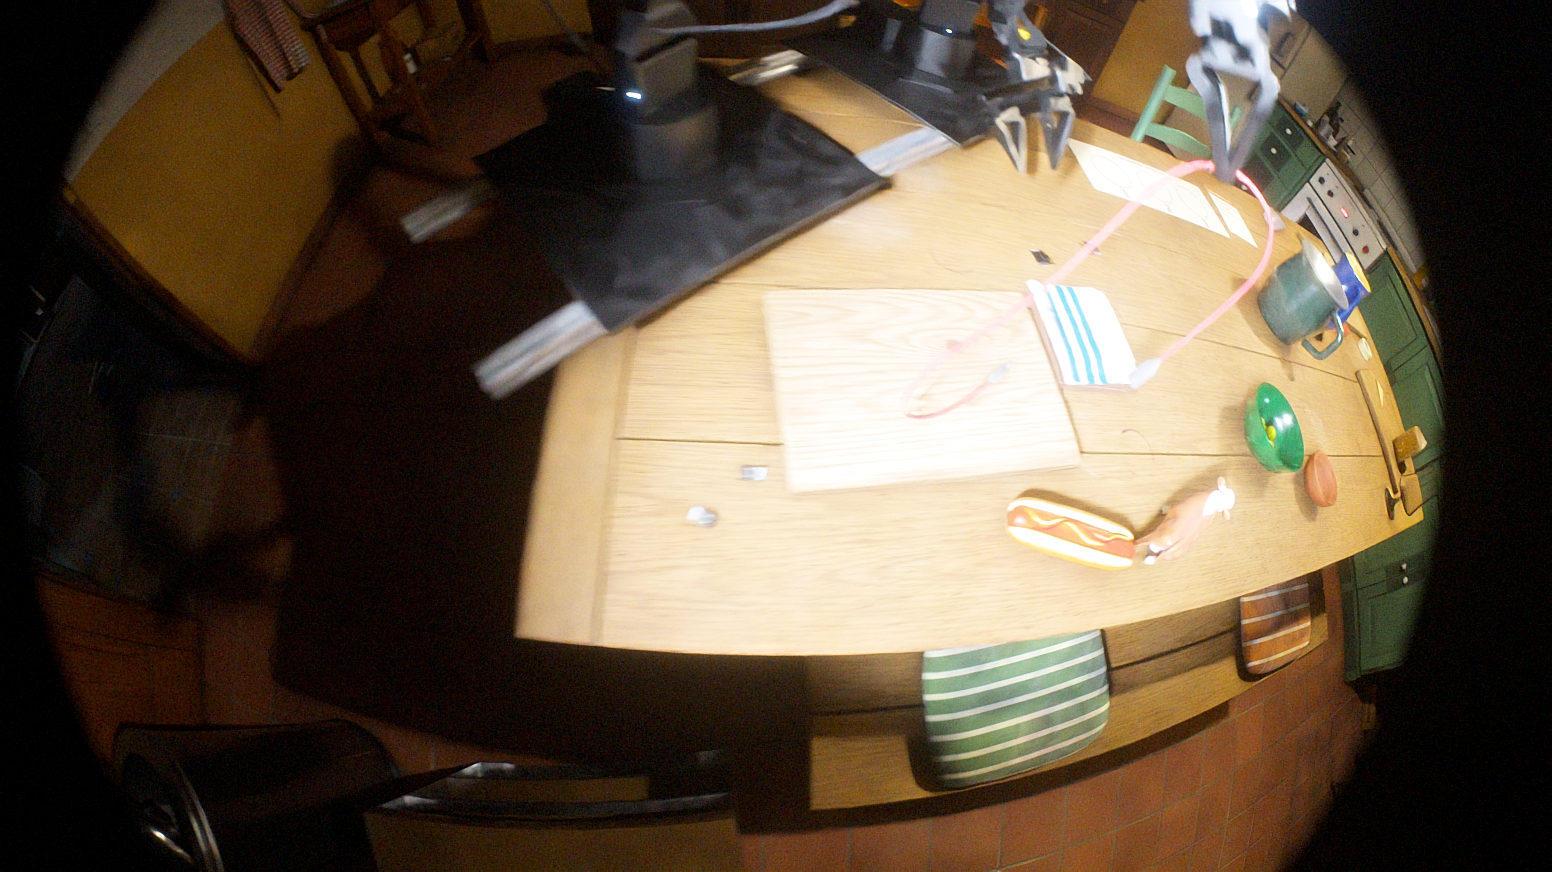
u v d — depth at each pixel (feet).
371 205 5.405
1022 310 1.560
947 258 1.721
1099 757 2.935
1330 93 2.876
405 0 4.124
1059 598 1.213
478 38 6.314
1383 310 2.590
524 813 2.038
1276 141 4.009
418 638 3.324
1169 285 1.766
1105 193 2.016
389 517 3.720
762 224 1.594
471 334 4.493
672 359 1.508
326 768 2.182
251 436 3.979
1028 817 2.780
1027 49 1.366
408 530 3.684
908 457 1.326
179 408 4.099
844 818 2.881
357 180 5.647
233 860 1.001
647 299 1.453
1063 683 1.816
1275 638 1.775
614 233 1.569
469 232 5.089
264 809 1.447
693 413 1.434
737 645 1.174
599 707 3.205
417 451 3.979
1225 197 2.244
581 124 1.685
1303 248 1.361
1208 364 1.588
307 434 4.012
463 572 3.569
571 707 3.194
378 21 3.912
